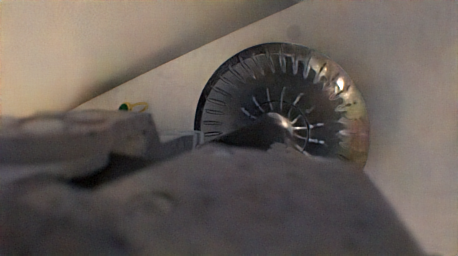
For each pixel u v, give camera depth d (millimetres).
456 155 107
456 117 106
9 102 214
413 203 118
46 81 194
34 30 120
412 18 110
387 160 122
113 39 158
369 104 124
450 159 109
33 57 147
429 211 115
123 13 131
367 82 123
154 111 191
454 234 109
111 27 142
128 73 233
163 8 137
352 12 122
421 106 113
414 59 112
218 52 161
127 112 60
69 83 215
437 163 112
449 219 110
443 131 109
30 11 104
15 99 211
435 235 114
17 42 125
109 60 190
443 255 112
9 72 156
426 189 115
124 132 50
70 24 126
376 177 126
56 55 155
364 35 121
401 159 119
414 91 113
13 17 103
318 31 131
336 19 126
